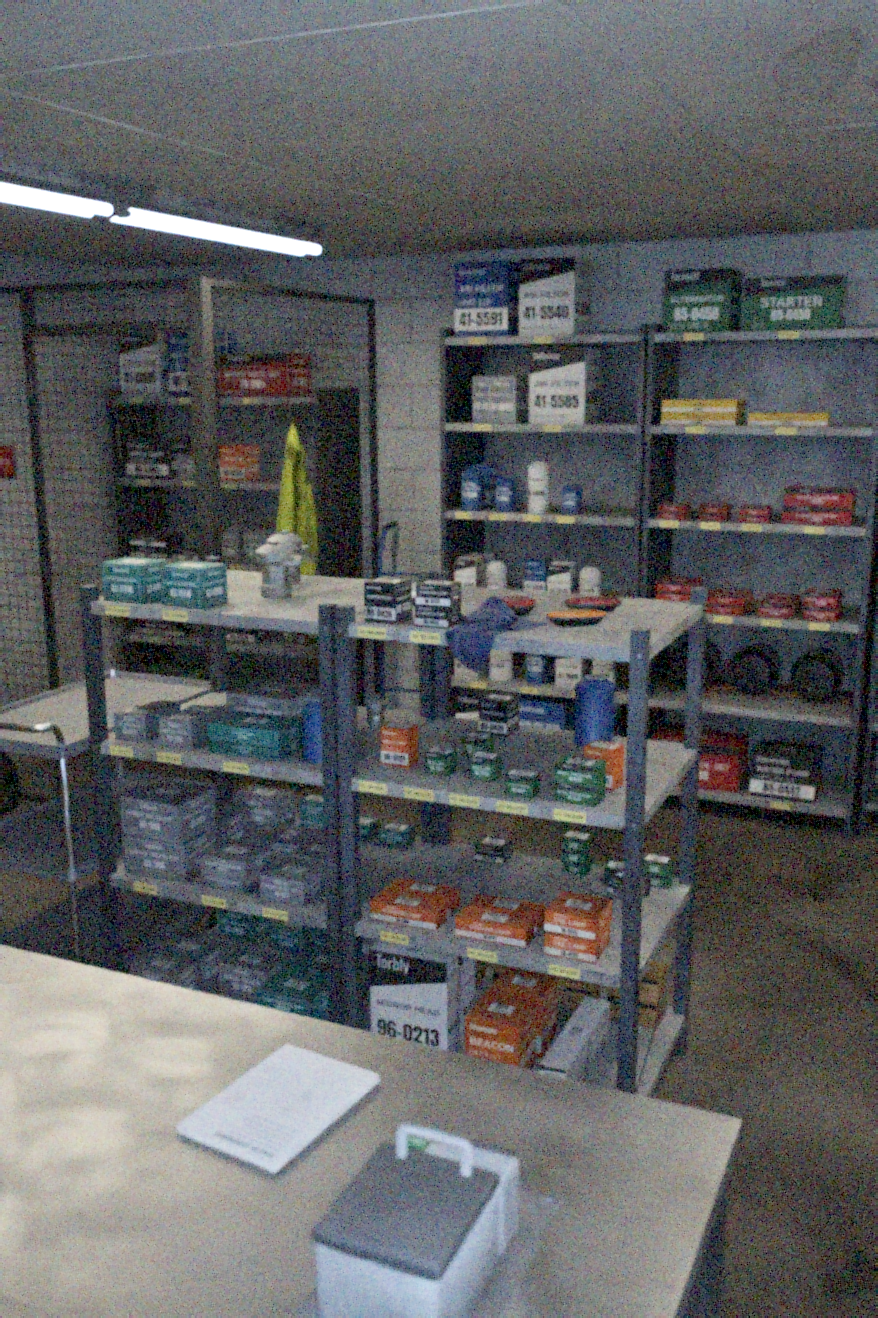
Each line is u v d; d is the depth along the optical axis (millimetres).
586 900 2876
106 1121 1451
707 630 5418
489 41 2140
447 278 5595
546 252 5383
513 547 5718
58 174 3310
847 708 4964
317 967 3338
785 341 4895
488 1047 2969
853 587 5125
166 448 5973
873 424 4549
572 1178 1343
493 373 5586
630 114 2731
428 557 5920
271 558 3159
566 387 5037
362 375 5869
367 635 2830
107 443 6225
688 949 3268
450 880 3270
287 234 4425
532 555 5687
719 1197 1336
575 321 4993
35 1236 1256
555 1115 1459
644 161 3315
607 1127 1435
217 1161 1376
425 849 3493
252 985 3385
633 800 2640
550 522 5149
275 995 3202
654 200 4031
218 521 4731
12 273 5531
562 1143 1405
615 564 5531
